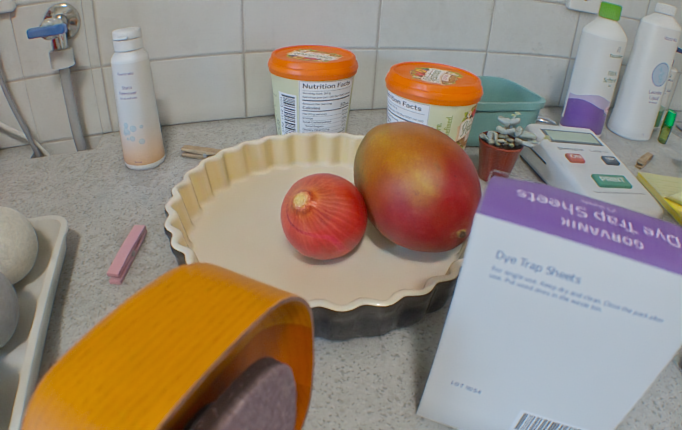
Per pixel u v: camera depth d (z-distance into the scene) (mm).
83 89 546
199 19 544
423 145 322
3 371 254
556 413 209
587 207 183
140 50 438
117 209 431
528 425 222
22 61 495
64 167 505
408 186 315
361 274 359
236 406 144
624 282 158
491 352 207
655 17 581
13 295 264
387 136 342
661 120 819
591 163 480
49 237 369
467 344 212
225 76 600
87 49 518
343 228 329
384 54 647
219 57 582
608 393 188
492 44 684
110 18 506
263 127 617
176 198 376
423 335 314
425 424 253
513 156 482
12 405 234
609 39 563
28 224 318
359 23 609
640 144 675
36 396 121
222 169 451
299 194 322
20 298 312
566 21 692
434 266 371
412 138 329
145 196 454
